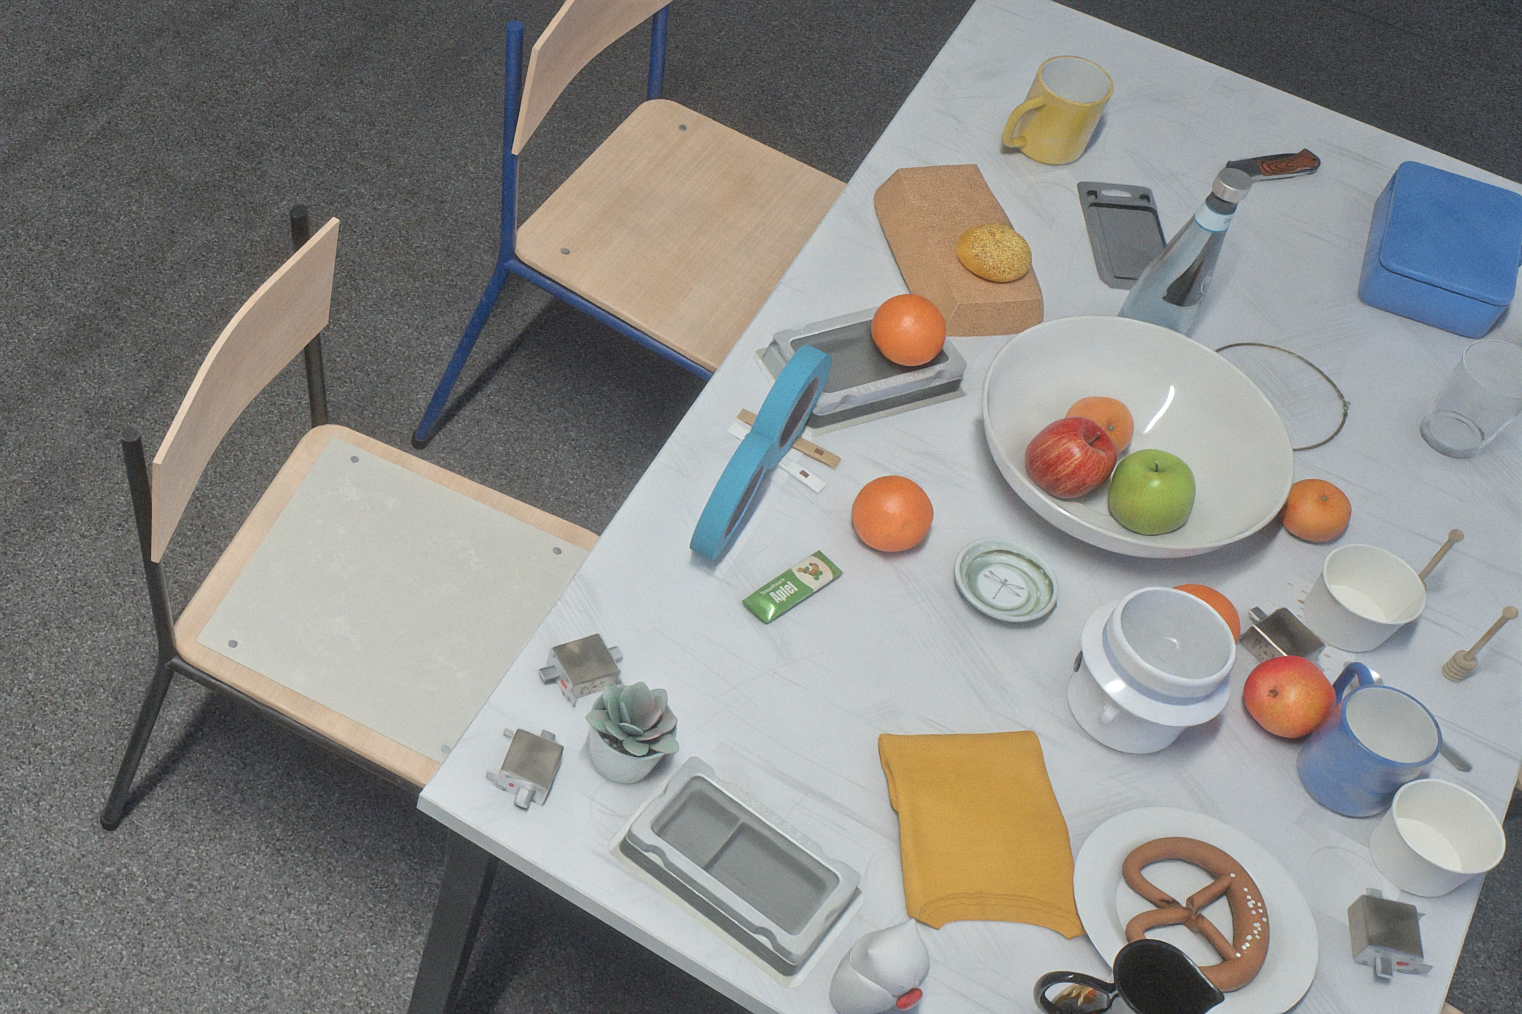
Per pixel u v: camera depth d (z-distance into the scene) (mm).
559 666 1910
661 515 2049
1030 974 1747
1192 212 2315
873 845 1823
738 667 1938
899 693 1921
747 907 1745
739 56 3583
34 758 2713
